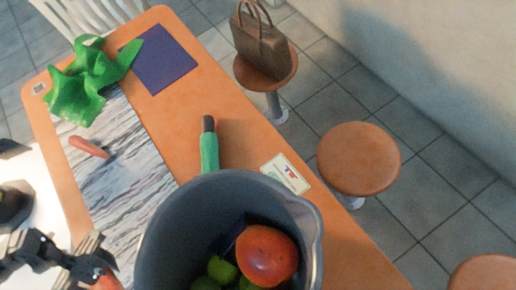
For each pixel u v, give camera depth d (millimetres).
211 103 1089
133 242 911
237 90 1095
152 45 1261
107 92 1190
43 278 1065
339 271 790
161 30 1291
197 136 1039
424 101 1687
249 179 685
